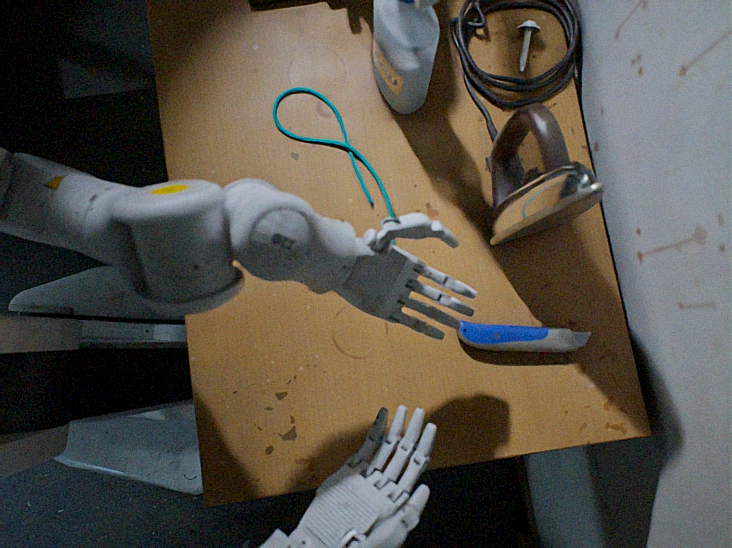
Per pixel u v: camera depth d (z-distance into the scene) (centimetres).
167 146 73.2
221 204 41.0
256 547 136.8
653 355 68.3
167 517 148.3
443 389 68.8
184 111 73.8
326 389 68.9
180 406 106.5
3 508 149.2
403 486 52.4
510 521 147.4
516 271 70.6
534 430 68.0
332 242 45.3
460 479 148.9
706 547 65.0
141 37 166.2
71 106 163.6
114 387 85.6
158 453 113.8
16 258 157.8
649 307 67.4
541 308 70.0
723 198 51.3
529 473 140.1
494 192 70.3
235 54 74.8
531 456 135.3
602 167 73.8
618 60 65.9
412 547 146.8
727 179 50.5
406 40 57.0
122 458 113.7
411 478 52.6
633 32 62.0
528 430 68.0
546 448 67.7
